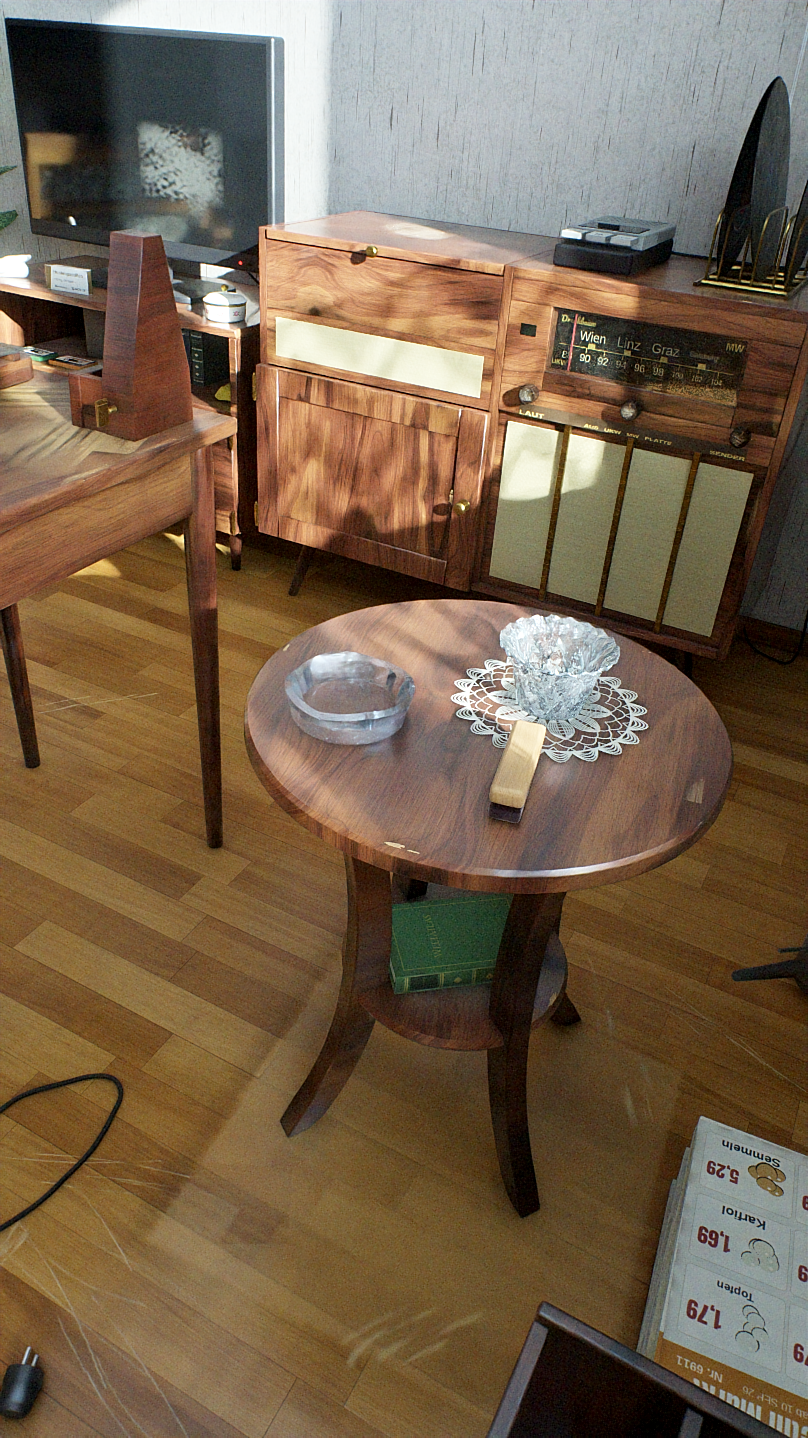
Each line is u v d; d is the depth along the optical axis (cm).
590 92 198.3
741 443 168.0
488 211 218.3
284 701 98.1
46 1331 100.9
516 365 182.4
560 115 202.8
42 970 139.5
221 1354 100.1
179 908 151.0
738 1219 100.8
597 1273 109.2
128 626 221.9
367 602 238.7
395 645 108.7
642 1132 124.0
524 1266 109.3
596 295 170.0
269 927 148.9
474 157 214.5
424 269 182.2
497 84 205.7
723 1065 133.2
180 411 121.9
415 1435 95.3
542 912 95.9
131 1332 101.3
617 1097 128.0
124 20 237.7
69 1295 103.9
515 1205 114.2
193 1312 103.3
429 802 86.2
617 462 182.6
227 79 206.3
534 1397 76.2
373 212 221.3
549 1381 74.0
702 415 170.9
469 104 210.0
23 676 167.2
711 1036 137.1
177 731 189.5
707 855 168.9
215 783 155.3
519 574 203.2
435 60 209.2
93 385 115.8
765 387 164.1
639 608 194.0
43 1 245.4
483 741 94.5
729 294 164.5
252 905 152.5
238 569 248.6
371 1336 102.4
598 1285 108.1
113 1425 94.5
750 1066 133.3
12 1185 113.4
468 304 181.3
